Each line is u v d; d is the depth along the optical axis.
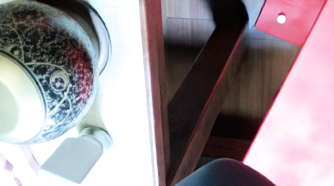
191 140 0.766
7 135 0.415
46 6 0.432
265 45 1.239
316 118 0.580
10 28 0.397
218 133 1.403
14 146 0.591
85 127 0.564
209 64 0.997
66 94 0.409
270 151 0.620
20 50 0.391
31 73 0.391
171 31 1.303
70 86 0.410
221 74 0.956
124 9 0.480
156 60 0.519
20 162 0.600
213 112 0.906
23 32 0.397
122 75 0.516
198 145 0.814
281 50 1.233
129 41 0.494
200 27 1.272
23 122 0.403
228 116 1.367
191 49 1.309
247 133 1.373
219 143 1.173
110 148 0.557
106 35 0.496
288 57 1.235
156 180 0.568
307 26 1.171
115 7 0.482
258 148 0.623
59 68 0.401
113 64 0.513
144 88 0.515
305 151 0.604
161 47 0.603
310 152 0.603
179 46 1.316
